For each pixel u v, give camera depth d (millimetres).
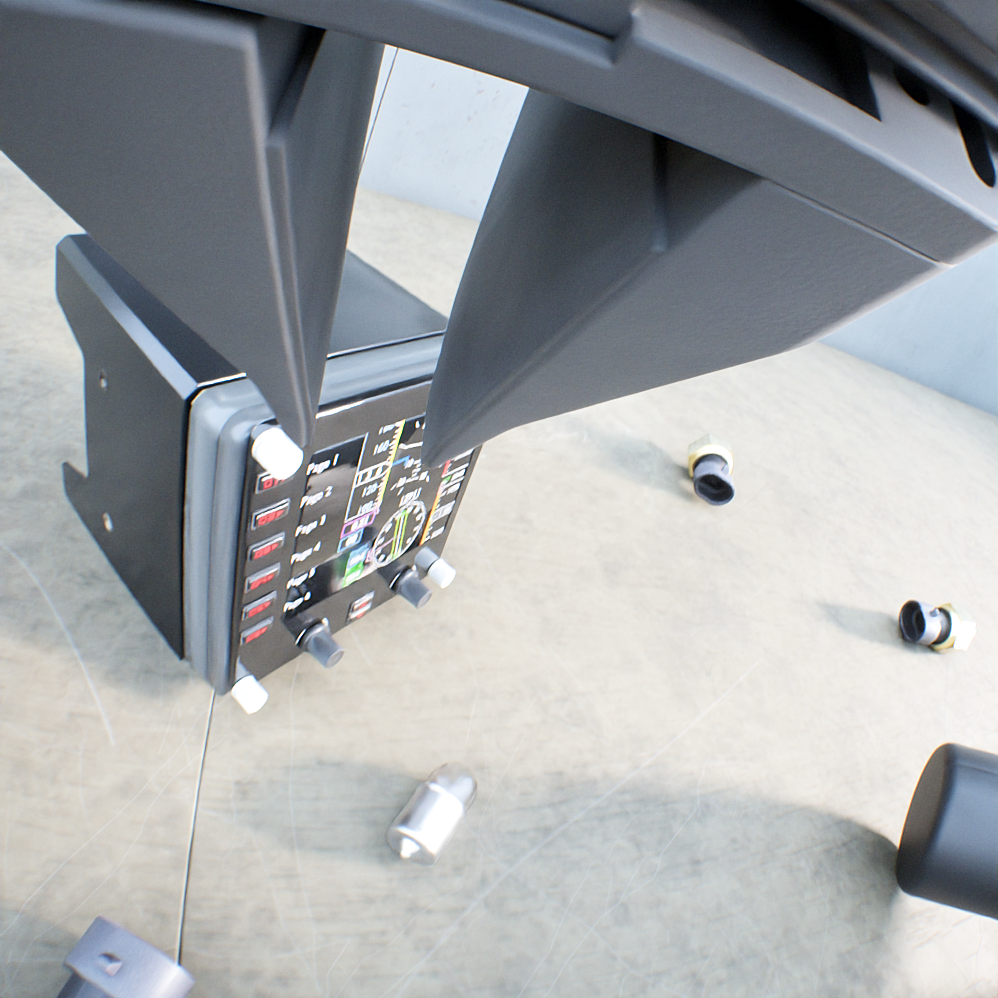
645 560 307
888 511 484
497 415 75
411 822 146
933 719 287
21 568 162
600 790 193
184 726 153
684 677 251
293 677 182
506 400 70
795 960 162
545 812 179
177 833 129
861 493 490
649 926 159
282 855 137
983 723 300
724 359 57
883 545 429
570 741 205
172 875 121
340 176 63
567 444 367
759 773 222
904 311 897
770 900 178
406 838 145
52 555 172
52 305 268
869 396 762
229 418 119
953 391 1025
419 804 152
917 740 270
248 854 134
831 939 171
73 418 221
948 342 956
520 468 328
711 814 200
